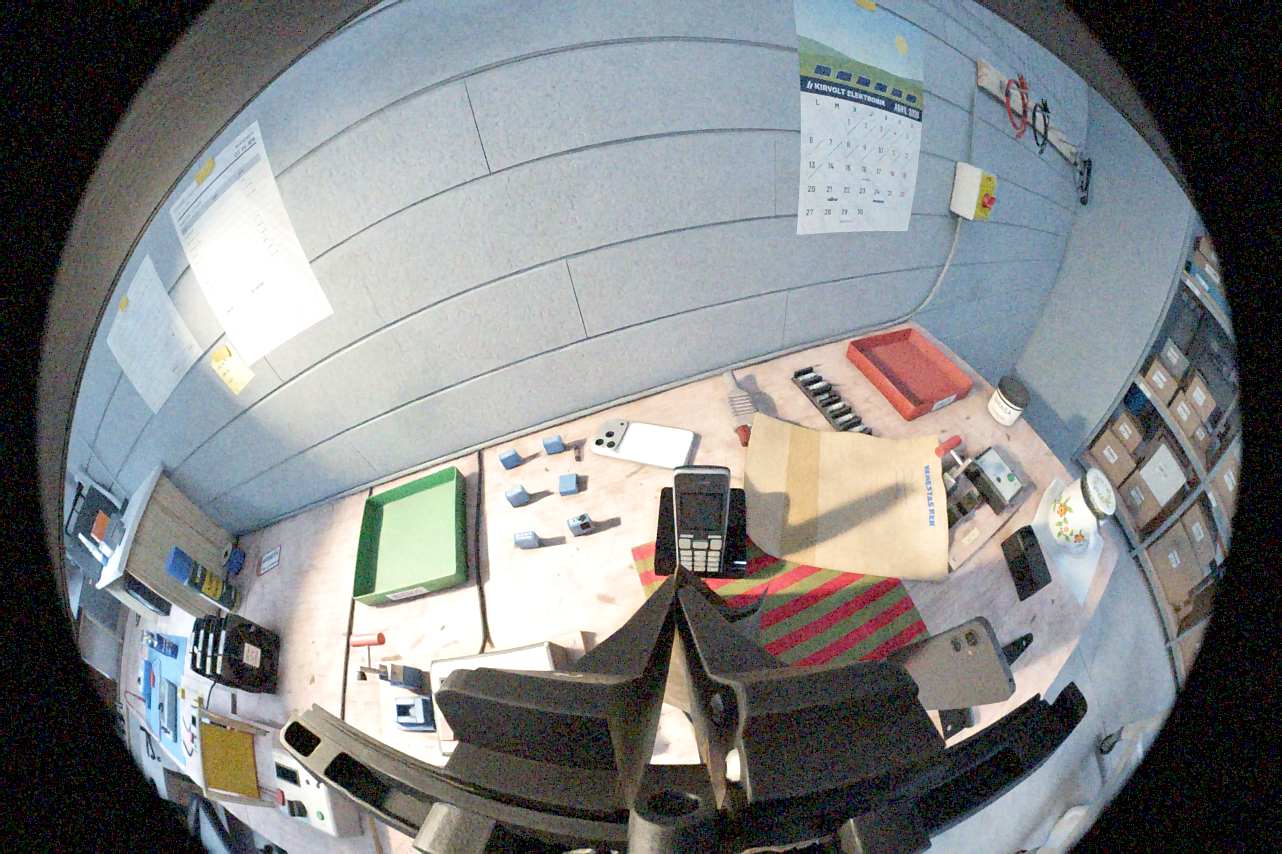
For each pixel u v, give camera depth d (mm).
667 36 234
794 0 191
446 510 491
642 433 534
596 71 255
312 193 233
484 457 561
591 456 530
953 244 526
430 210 313
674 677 163
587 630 356
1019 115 265
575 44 225
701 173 373
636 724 53
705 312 529
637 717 54
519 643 351
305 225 253
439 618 377
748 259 480
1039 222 530
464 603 390
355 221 283
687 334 550
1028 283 736
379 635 271
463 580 403
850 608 320
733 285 507
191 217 137
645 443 520
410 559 437
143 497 208
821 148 365
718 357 602
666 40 241
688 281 483
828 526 389
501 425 568
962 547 314
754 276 504
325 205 251
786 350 615
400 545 455
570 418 580
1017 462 371
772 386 574
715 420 542
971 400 477
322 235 273
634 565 405
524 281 416
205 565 357
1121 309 435
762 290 526
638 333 524
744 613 142
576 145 315
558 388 552
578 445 548
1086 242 514
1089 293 601
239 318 269
